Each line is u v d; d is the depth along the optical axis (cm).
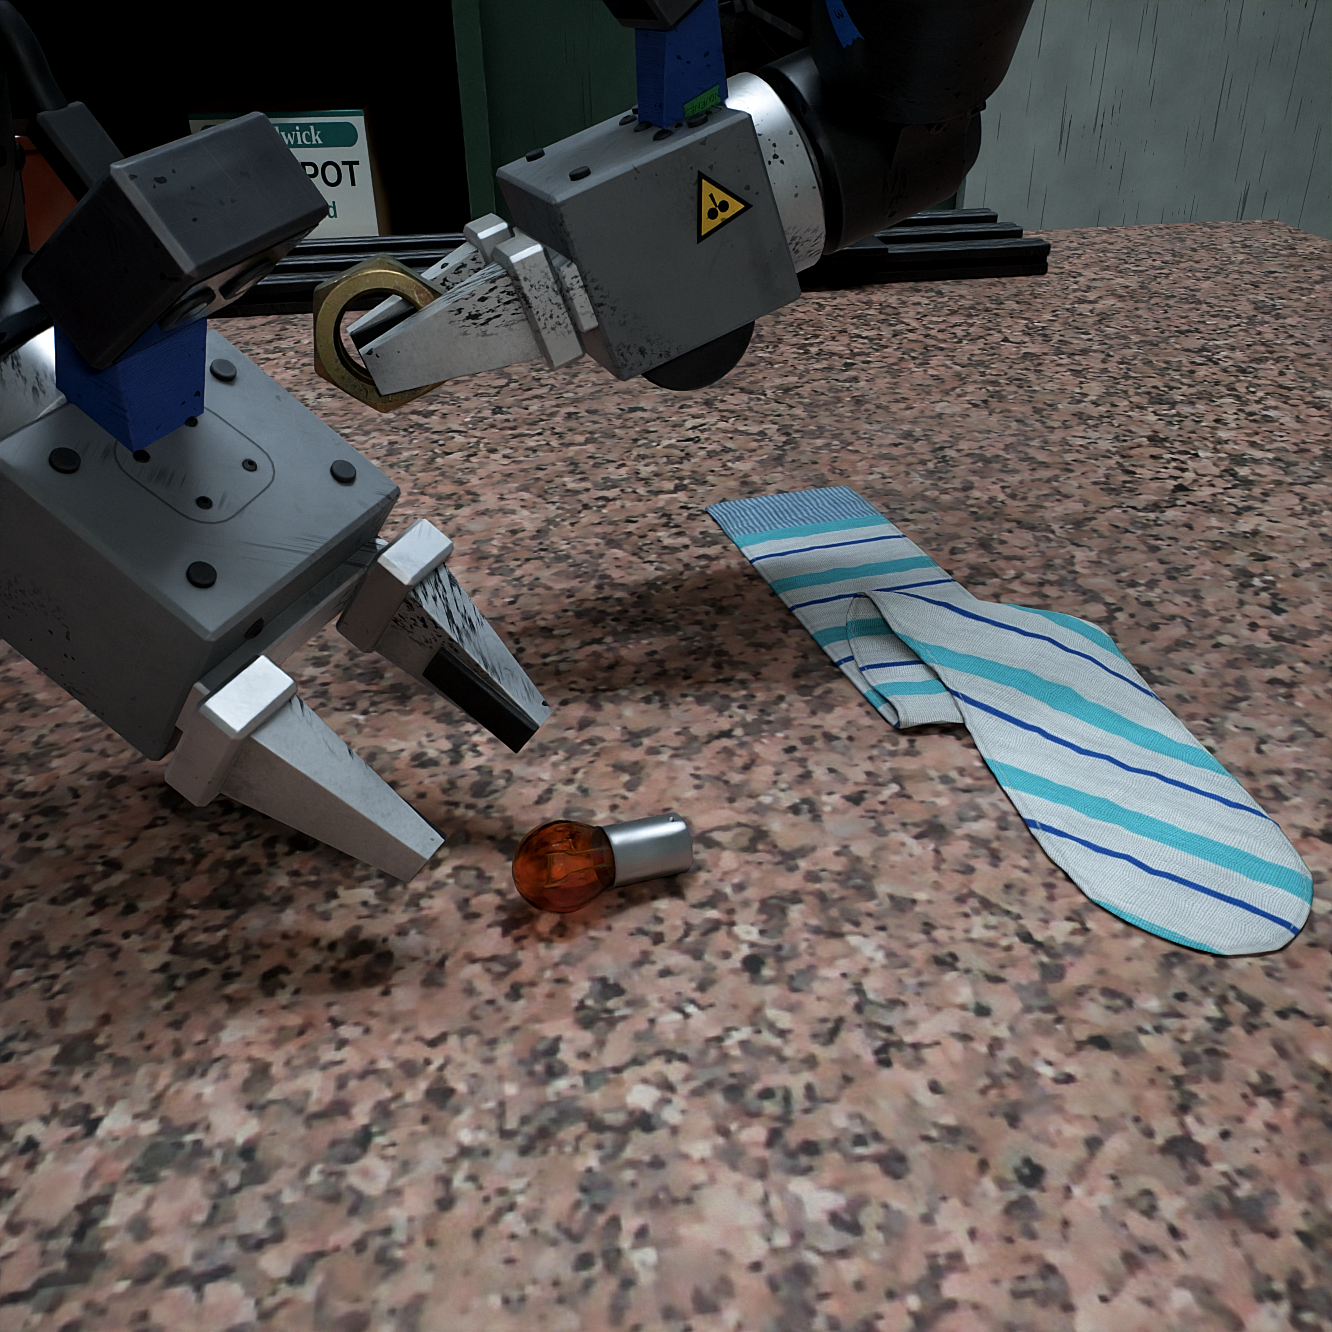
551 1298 22.7
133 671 28.2
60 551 26.8
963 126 37.5
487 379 66.9
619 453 57.6
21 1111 26.4
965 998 28.8
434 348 36.2
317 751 28.0
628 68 208.4
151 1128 26.0
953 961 29.8
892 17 32.3
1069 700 38.1
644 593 45.9
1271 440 57.9
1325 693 39.5
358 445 59.0
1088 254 88.5
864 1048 27.6
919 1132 25.7
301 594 30.1
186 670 27.3
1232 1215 24.0
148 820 34.8
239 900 32.0
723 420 61.1
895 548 48.2
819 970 29.6
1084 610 44.3
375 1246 23.7
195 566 26.8
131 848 33.8
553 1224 24.0
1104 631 41.5
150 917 31.5
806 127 37.6
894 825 34.2
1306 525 50.0
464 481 55.1
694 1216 24.1
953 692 38.4
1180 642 42.4
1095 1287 22.8
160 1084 27.0
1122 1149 25.3
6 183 25.8
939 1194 24.4
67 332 25.0
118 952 30.4
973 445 57.9
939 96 34.7
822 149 37.3
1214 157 223.1
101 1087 26.9
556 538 50.0
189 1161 25.3
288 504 29.2
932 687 39.1
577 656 42.1
